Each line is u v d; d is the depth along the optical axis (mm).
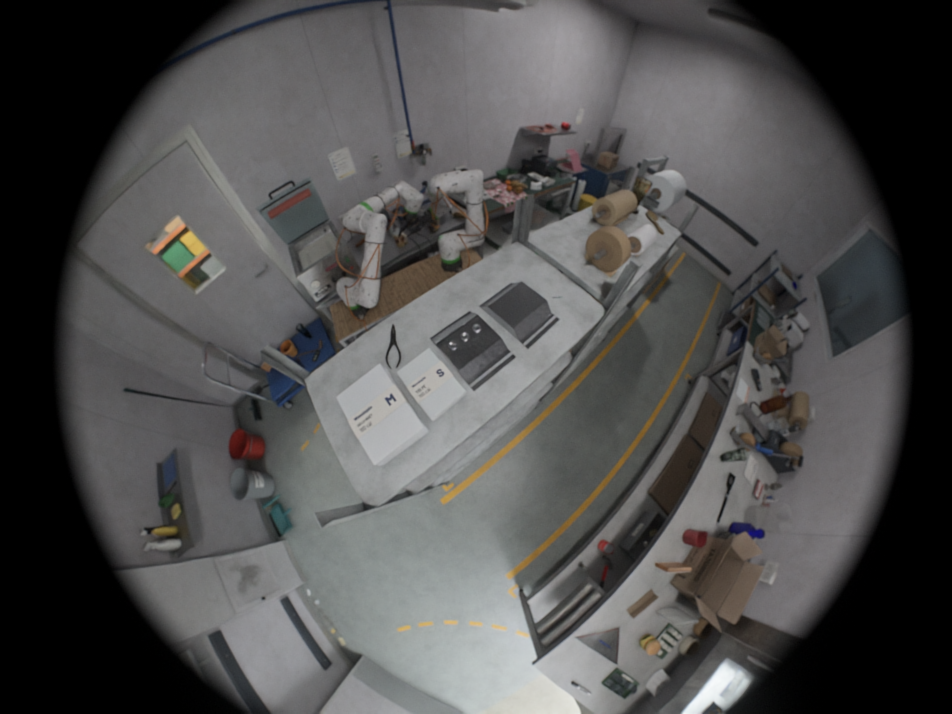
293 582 1066
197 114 443
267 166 948
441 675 891
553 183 2185
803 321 1171
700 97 1412
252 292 1424
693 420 1584
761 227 1789
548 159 2202
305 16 418
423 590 1251
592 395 1958
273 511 1425
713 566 543
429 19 757
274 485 1532
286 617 836
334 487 1589
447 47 985
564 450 1753
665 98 1740
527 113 1834
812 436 713
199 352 1279
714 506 815
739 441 920
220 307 1262
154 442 754
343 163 1293
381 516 1510
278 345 1928
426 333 731
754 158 1391
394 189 1222
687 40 990
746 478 851
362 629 1044
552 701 739
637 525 1235
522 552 1399
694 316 2379
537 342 714
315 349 1847
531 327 727
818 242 1203
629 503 1344
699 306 2461
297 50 551
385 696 652
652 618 595
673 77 1460
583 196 3051
